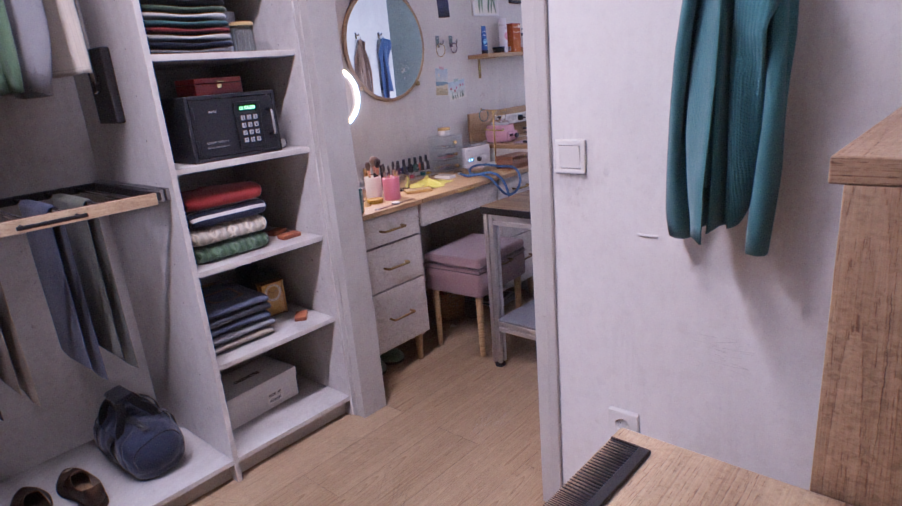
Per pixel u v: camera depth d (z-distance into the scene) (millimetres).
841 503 475
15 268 1974
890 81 1023
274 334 2180
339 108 2084
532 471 1986
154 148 1764
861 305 434
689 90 1129
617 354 1534
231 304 2055
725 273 1296
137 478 1976
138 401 1980
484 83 3634
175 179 1756
